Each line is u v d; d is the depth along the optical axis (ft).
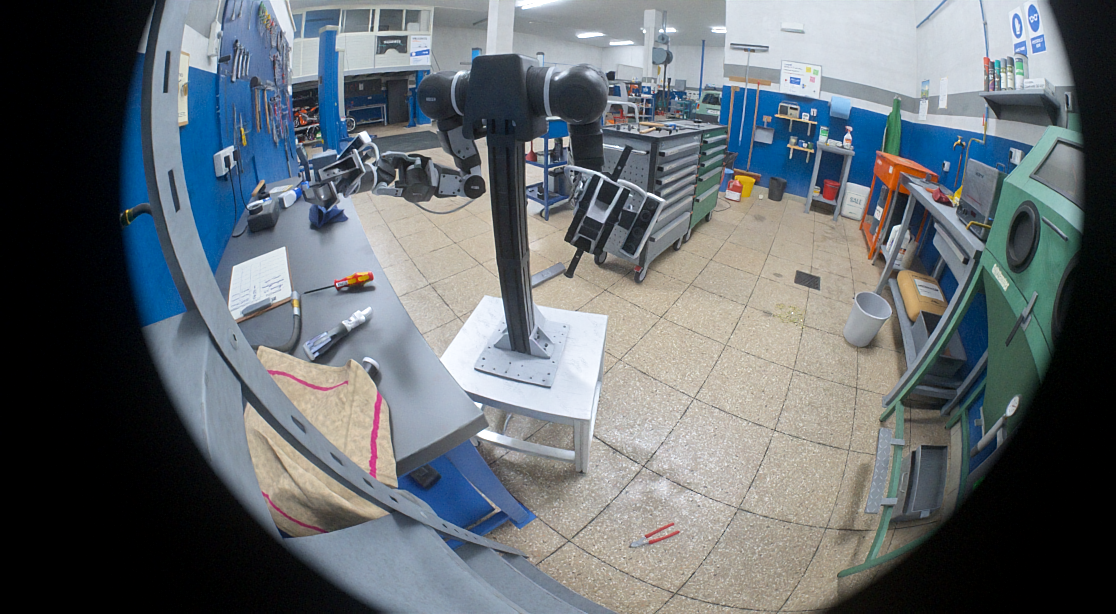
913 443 1.349
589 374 2.342
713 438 2.767
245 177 2.407
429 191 1.896
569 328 2.905
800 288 5.822
